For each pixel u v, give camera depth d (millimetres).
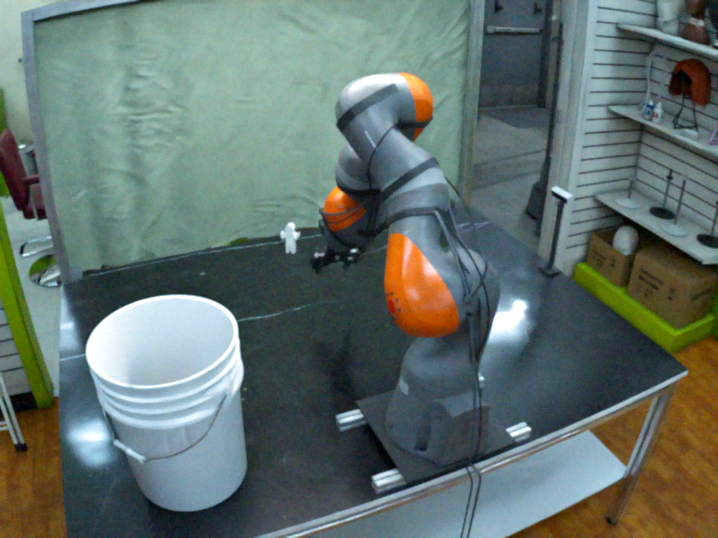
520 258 2183
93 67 1754
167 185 2068
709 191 2823
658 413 1669
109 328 1157
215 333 1244
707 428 2349
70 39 1679
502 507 1779
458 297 1123
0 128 4532
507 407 1483
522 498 1808
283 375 1587
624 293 3140
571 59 2839
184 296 1231
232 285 1989
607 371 1602
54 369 2672
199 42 1866
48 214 1856
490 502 1799
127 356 1219
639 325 3012
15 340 2228
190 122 1982
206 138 2037
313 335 1750
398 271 1142
